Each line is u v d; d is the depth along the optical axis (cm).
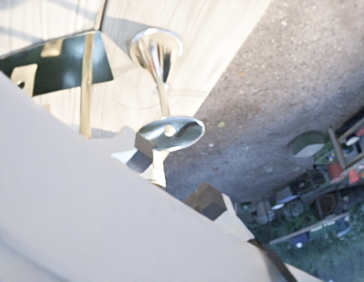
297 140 243.5
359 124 209.4
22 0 19.4
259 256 7.8
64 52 26.7
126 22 25.5
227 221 11.5
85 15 23.6
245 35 29.7
